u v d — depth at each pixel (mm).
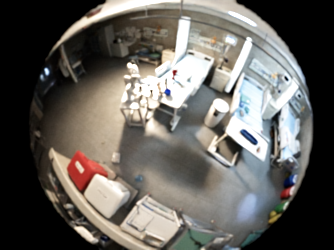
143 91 1795
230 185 1887
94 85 3187
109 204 919
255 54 1871
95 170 1196
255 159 2185
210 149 2181
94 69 3808
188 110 2785
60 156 1199
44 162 1501
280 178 1822
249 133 1426
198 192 1827
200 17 1824
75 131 2251
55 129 2182
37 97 1853
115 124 2452
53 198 823
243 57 1910
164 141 2328
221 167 2093
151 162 2085
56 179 838
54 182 822
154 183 1882
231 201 1698
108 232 627
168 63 2481
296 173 1325
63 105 2692
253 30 1113
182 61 2844
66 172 1027
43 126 2133
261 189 1760
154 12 2109
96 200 908
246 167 2086
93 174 1134
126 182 1836
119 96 2915
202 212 1609
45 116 2376
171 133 2432
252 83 2526
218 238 704
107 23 2862
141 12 2180
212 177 1984
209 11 1311
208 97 3094
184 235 784
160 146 2266
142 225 869
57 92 3110
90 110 2621
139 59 3857
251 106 2255
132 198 1598
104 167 1822
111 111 2636
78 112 2566
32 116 1238
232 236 690
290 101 1863
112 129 2380
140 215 940
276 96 2278
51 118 2366
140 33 3095
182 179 1952
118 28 3107
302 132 1677
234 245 910
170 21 2311
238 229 1262
